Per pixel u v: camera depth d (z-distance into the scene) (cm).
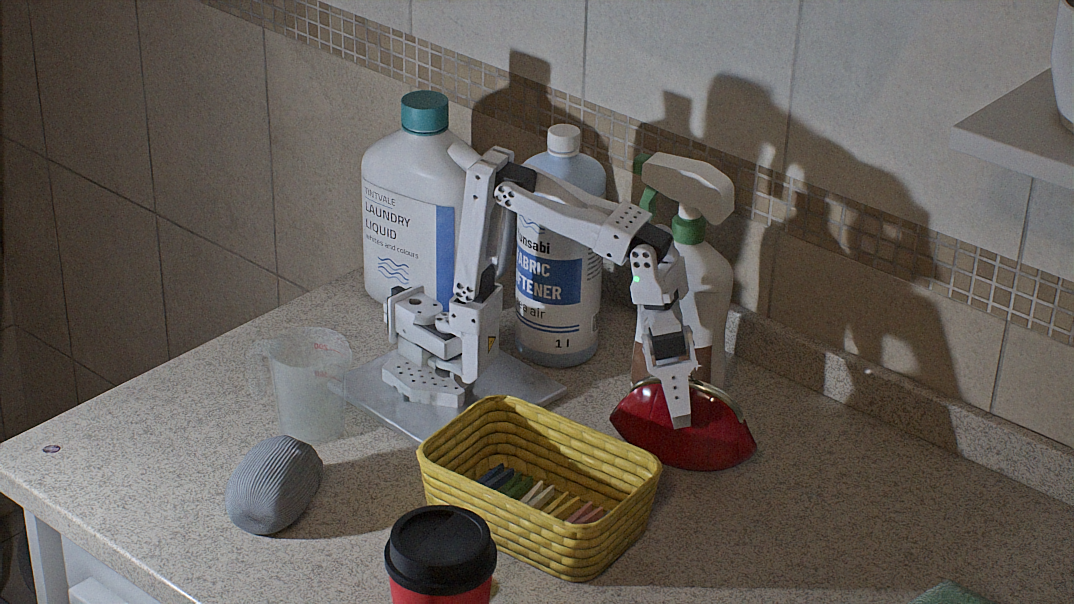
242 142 229.7
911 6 156.2
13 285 285.5
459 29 195.1
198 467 165.1
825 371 176.2
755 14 167.7
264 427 170.8
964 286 163.5
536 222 159.6
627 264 189.4
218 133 232.5
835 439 171.1
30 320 286.1
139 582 154.3
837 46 162.9
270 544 155.6
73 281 272.2
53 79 254.4
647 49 178.2
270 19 216.4
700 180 162.4
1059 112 137.5
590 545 148.9
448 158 179.8
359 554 154.7
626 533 153.5
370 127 211.5
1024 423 164.7
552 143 171.1
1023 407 164.1
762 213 176.2
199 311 251.6
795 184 172.1
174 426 170.7
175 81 234.6
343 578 151.9
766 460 167.9
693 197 163.5
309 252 229.0
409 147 180.2
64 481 162.8
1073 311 156.8
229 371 179.1
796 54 166.3
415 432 169.0
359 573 152.5
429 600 135.8
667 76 177.8
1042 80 145.6
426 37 199.1
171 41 231.8
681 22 174.0
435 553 135.9
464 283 166.2
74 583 174.9
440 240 182.0
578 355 180.2
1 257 283.7
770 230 176.4
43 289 279.4
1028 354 161.6
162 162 243.8
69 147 258.4
